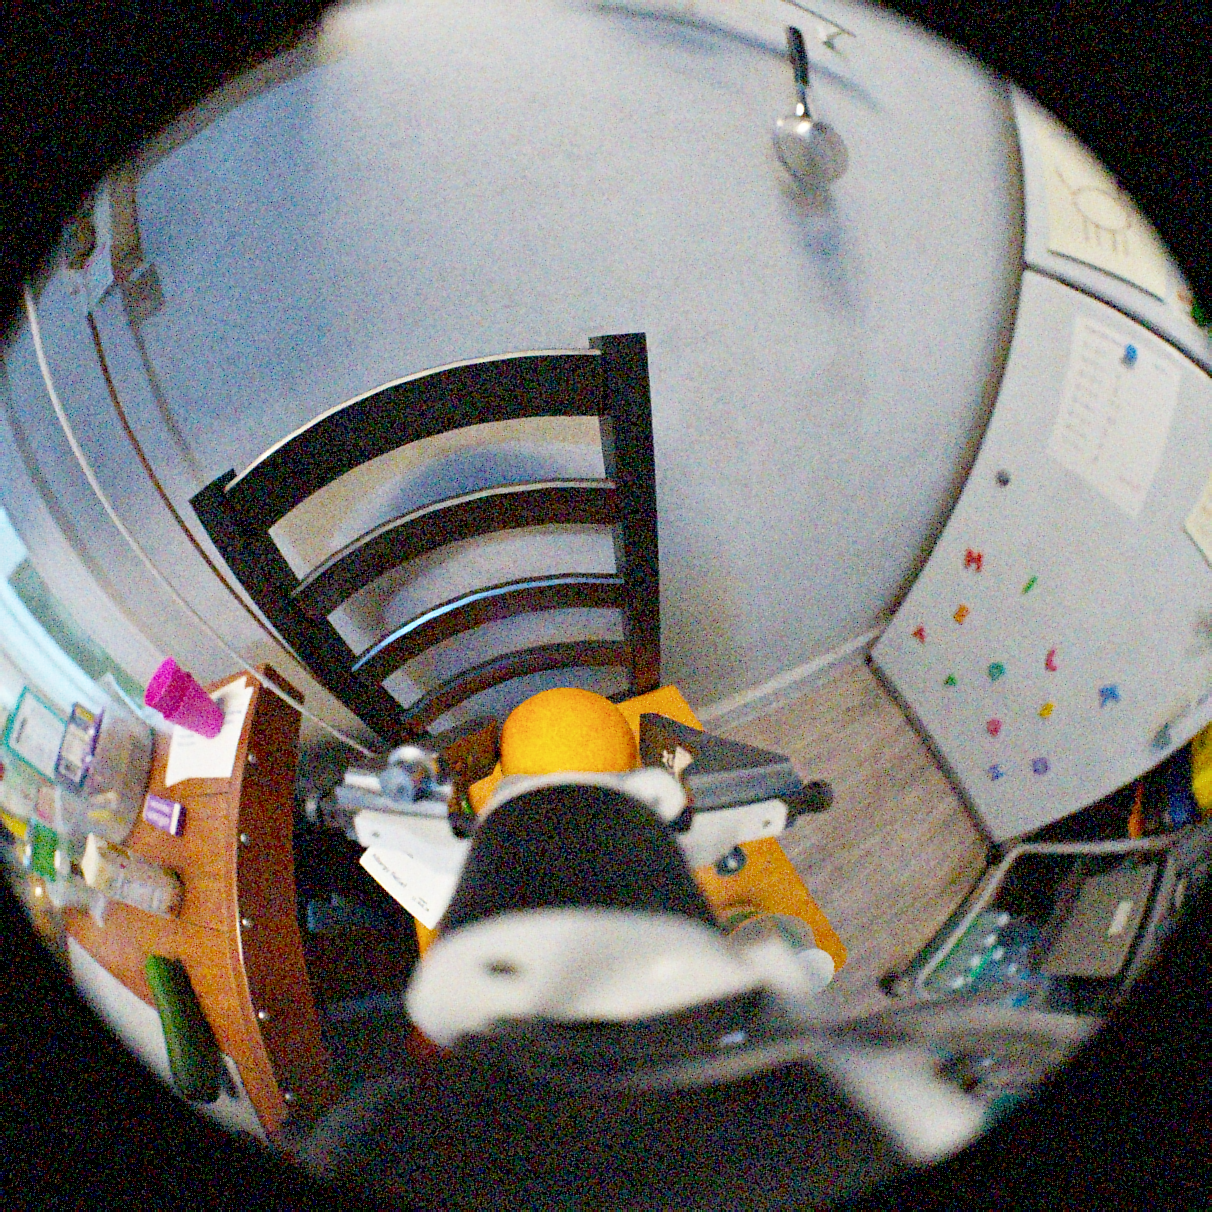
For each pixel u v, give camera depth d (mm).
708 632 637
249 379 172
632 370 226
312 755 531
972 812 622
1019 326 253
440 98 70
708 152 147
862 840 706
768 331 291
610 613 515
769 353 310
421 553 297
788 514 491
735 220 201
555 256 203
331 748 533
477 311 218
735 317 275
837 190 171
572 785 79
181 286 82
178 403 144
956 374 380
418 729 389
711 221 200
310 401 212
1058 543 342
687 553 481
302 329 170
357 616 374
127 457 133
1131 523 172
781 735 963
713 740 145
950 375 379
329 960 300
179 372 129
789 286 257
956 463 553
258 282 124
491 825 69
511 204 162
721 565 521
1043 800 367
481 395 234
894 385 374
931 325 307
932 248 214
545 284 218
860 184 161
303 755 507
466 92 72
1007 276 227
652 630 387
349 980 302
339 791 90
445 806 94
